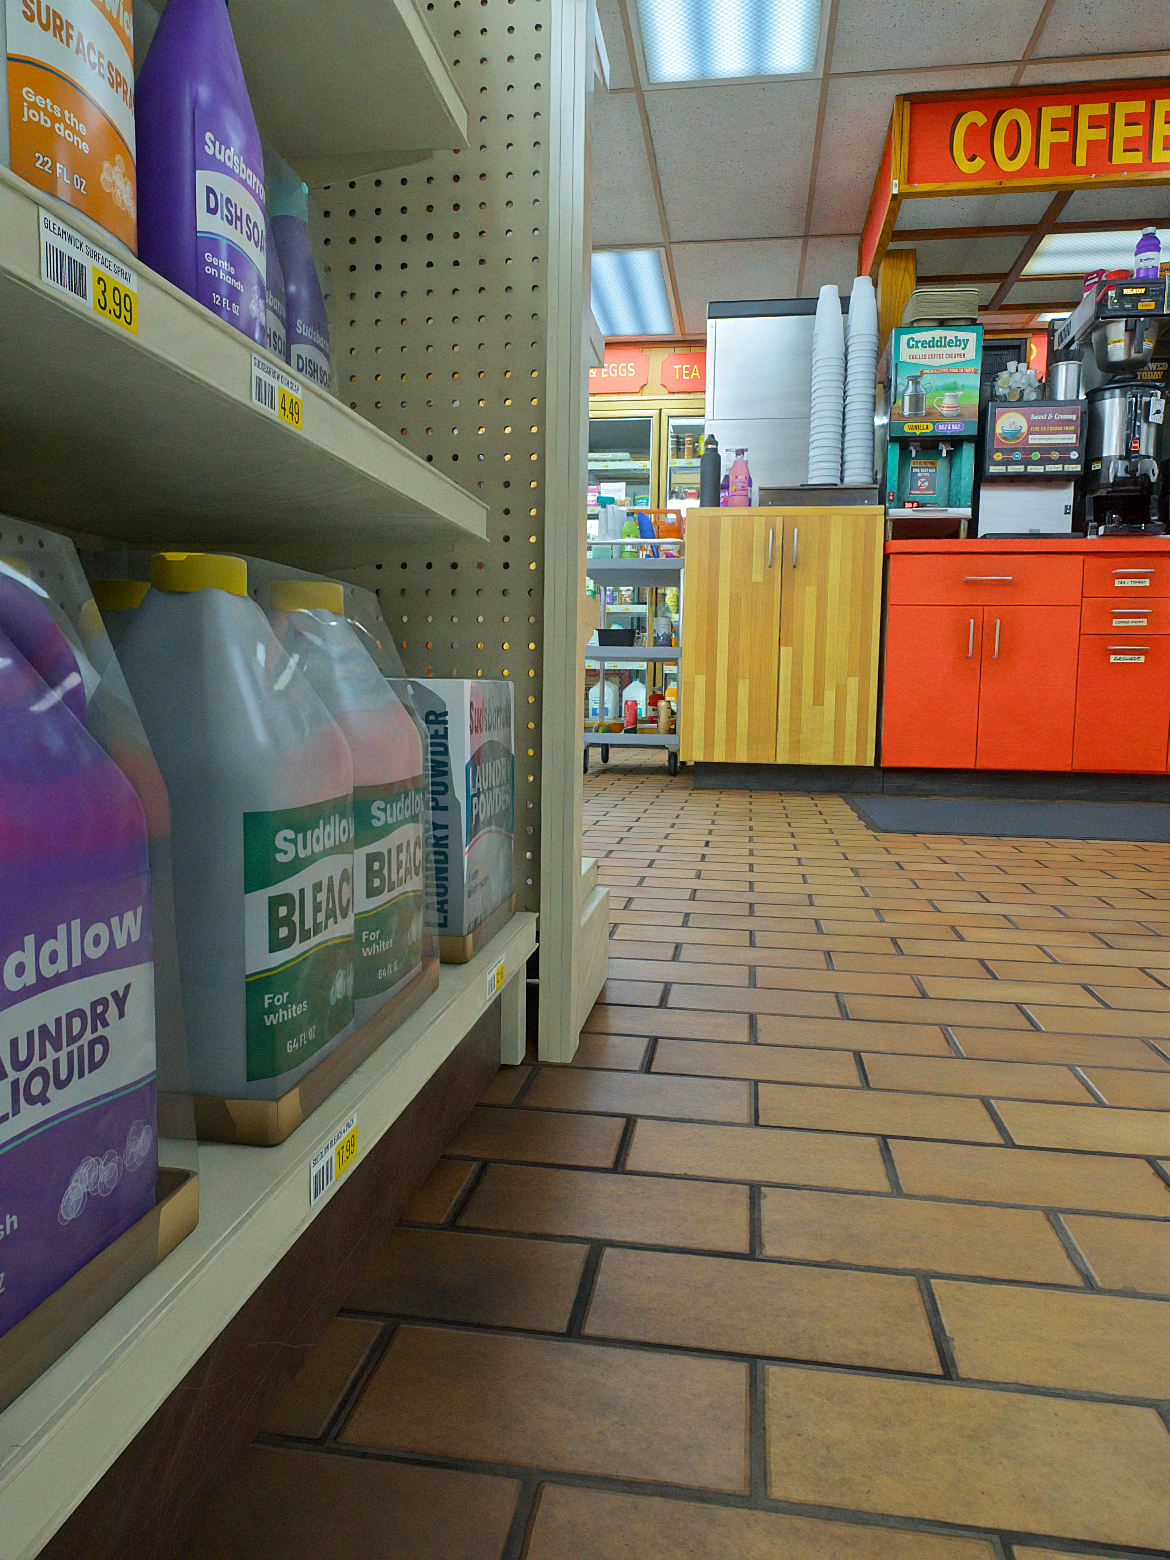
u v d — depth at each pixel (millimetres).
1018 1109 906
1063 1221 715
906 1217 717
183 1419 427
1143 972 1362
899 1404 529
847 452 3837
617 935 1518
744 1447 497
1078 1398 535
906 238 3857
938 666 3550
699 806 3197
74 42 390
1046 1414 523
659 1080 960
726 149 3855
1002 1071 997
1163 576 3418
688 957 1400
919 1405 528
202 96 491
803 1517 455
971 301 3602
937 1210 727
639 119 3660
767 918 1647
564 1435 503
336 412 600
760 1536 445
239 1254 406
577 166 926
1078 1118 889
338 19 741
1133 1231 703
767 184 4117
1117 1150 828
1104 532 3448
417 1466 481
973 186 3460
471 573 1004
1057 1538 446
